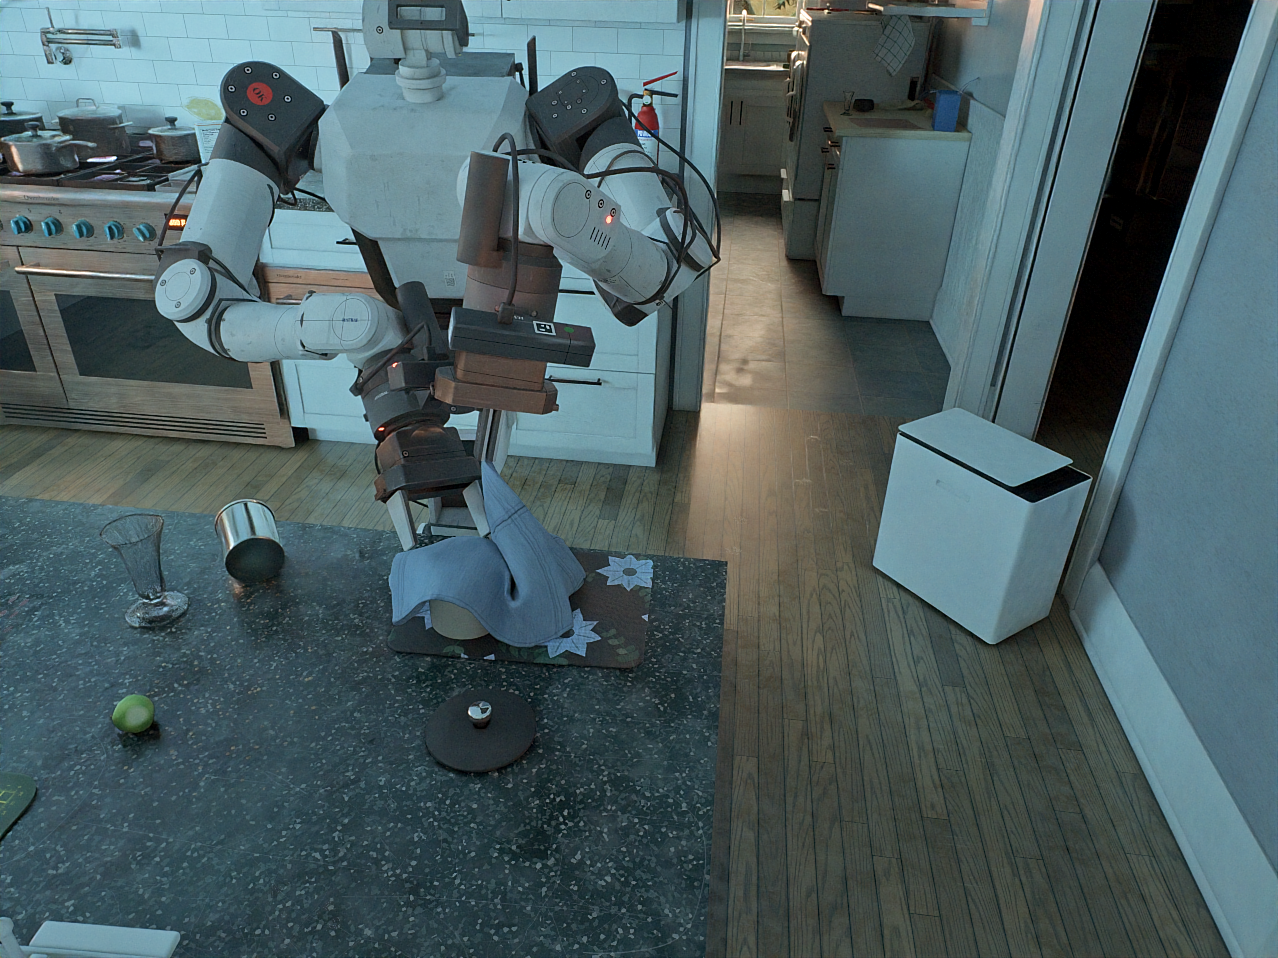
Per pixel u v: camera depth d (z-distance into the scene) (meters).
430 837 0.737
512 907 0.684
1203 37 6.630
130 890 0.689
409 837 0.736
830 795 1.921
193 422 3.192
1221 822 1.709
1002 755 2.031
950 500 2.338
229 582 1.030
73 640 0.937
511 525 0.918
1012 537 2.202
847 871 1.759
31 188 2.741
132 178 2.885
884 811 1.887
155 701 0.863
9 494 2.905
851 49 4.847
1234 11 6.291
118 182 2.764
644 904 0.688
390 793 0.775
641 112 2.878
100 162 3.027
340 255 2.800
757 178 7.026
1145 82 6.561
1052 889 1.735
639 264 0.938
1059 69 2.822
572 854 0.726
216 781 0.781
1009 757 2.026
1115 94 2.796
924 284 4.474
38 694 0.868
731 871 1.753
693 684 0.901
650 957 0.652
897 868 1.768
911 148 4.170
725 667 2.265
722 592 1.035
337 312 0.982
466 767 0.794
